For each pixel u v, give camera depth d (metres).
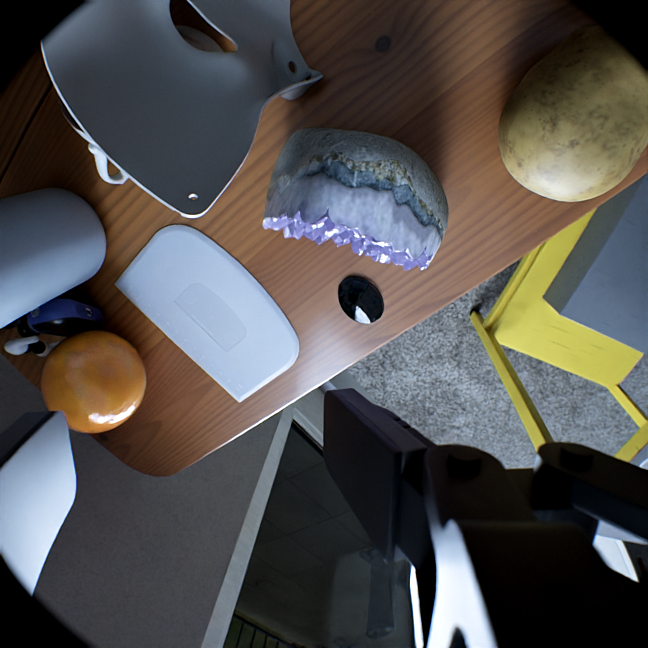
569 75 0.133
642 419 0.785
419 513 0.053
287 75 0.192
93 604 0.286
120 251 0.260
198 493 0.456
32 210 0.191
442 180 0.213
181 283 0.264
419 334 1.080
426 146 0.205
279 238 0.242
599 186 0.146
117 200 0.242
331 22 0.180
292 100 0.202
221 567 0.418
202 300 0.269
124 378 0.253
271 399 0.308
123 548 0.343
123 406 0.254
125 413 0.260
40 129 0.222
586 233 0.732
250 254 0.249
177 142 0.143
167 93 0.146
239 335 0.279
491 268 0.234
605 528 0.422
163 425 0.341
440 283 0.243
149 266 0.261
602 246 0.668
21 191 0.246
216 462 0.508
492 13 0.168
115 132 0.127
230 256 0.250
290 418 0.992
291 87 0.170
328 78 0.194
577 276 0.720
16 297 0.177
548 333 0.869
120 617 0.297
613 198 0.672
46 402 0.235
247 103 0.161
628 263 0.670
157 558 0.365
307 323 0.269
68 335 0.267
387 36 0.181
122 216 0.247
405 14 0.174
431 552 0.050
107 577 0.313
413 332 1.080
